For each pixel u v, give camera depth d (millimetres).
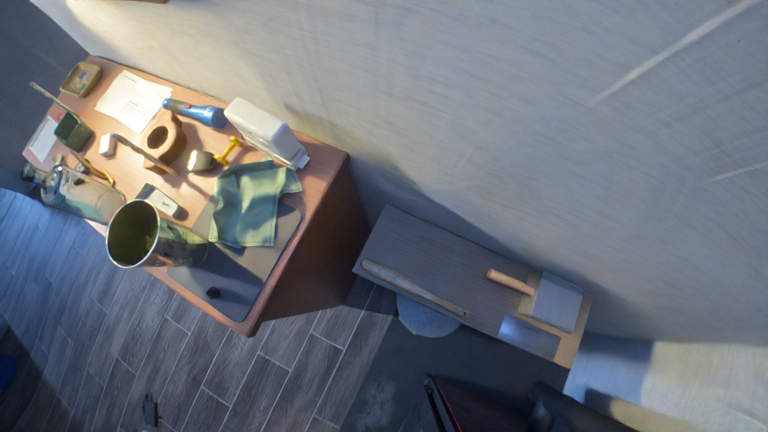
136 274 1258
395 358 1156
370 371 1142
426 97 281
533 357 1147
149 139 473
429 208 596
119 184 475
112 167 487
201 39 357
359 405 1102
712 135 151
